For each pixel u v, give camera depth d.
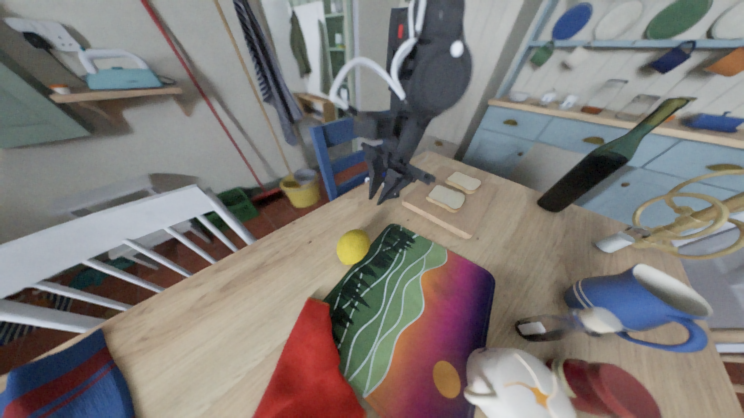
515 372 0.193
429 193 0.518
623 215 1.099
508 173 1.435
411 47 0.187
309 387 0.231
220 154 1.329
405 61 0.206
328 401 0.227
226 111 1.217
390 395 0.232
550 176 1.516
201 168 1.295
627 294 0.249
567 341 0.284
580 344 0.282
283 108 1.313
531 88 1.324
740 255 0.957
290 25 2.862
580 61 0.989
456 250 0.410
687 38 0.862
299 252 0.395
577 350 0.276
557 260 0.398
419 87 0.167
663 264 0.398
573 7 1.029
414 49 0.200
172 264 0.436
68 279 1.075
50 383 0.223
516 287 0.348
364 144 0.316
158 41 0.887
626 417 0.180
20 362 0.793
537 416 0.171
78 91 0.747
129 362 0.251
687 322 0.211
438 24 0.184
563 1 1.046
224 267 0.363
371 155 0.283
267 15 2.620
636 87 1.023
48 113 0.729
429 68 0.160
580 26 1.037
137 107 0.951
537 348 0.276
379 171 0.302
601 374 0.196
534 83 1.300
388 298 0.324
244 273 0.354
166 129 1.069
